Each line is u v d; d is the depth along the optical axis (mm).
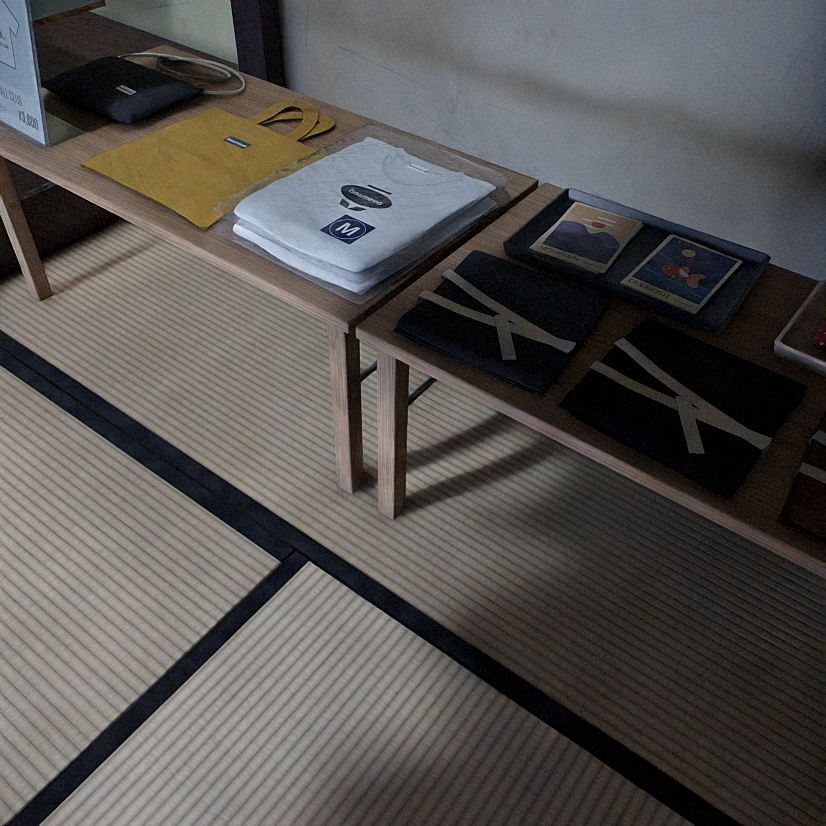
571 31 1460
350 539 1144
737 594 1094
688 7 1316
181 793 889
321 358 1427
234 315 1509
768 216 1430
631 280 995
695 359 891
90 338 1450
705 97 1381
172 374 1386
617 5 1384
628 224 1090
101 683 979
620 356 889
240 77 1426
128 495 1191
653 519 1184
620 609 1072
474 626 1048
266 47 1872
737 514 747
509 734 946
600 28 1424
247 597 1070
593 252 1038
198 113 1333
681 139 1448
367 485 1217
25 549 1117
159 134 1255
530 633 1043
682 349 903
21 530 1140
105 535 1138
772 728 960
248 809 879
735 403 842
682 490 767
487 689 986
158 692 972
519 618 1059
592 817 882
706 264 1025
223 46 2037
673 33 1354
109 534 1139
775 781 915
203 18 2024
